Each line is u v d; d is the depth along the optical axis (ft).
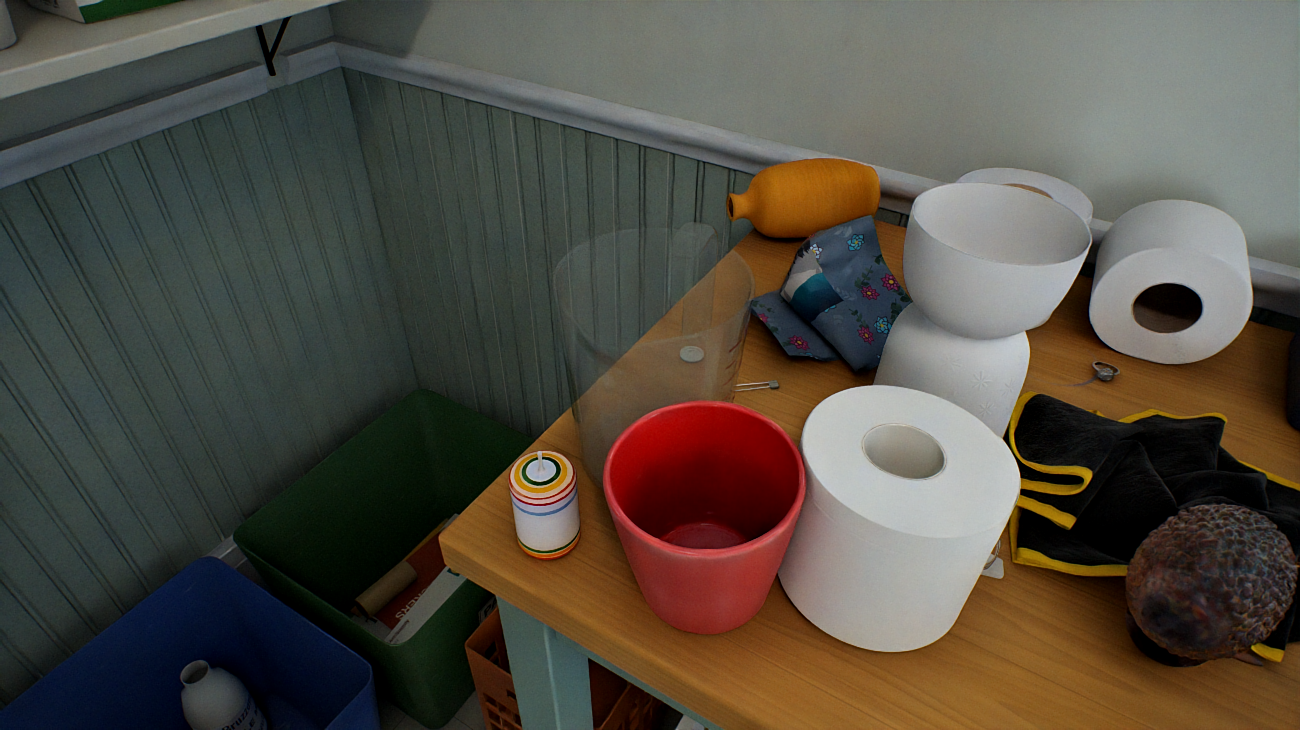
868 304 2.048
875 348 2.011
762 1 2.564
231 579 3.830
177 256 3.431
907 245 1.537
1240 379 2.015
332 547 4.541
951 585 1.291
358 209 4.217
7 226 2.841
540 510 1.462
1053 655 1.408
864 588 1.311
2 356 2.970
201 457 3.890
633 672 1.463
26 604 3.379
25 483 3.210
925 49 2.380
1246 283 1.853
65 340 3.146
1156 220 2.015
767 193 2.392
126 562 3.727
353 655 3.426
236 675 4.192
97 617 3.693
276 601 3.629
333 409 4.556
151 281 3.369
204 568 3.834
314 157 3.861
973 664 1.393
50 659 3.562
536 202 3.615
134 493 3.640
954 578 1.279
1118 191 2.311
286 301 4.010
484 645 3.839
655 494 1.521
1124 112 2.194
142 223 3.253
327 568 4.551
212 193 3.470
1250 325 2.200
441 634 3.722
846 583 1.327
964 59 2.337
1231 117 2.071
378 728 3.573
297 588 3.740
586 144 3.281
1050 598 1.501
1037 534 1.585
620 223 3.407
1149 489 1.504
